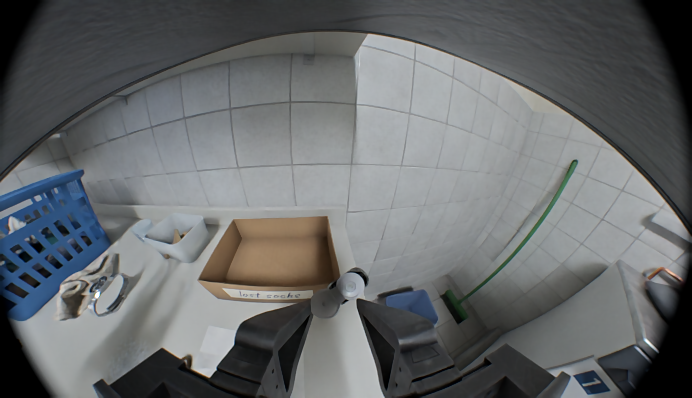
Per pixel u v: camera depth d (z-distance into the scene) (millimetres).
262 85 238
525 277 393
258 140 293
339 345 137
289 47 187
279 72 232
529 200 442
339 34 154
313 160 341
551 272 264
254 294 163
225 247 228
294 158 330
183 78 174
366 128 324
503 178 537
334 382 91
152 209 262
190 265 201
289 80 245
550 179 326
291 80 246
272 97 255
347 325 166
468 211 580
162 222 210
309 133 309
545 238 334
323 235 350
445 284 935
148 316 82
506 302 455
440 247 682
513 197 543
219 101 228
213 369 71
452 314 672
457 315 668
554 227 296
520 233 480
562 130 238
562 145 251
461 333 541
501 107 334
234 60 194
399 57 246
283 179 350
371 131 330
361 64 249
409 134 346
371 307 75
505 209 595
